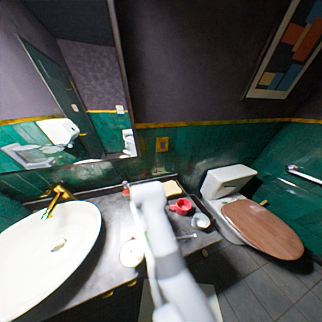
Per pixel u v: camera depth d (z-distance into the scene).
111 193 0.706
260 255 0.892
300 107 0.745
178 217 0.563
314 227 0.814
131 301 0.677
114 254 0.420
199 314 0.110
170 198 0.659
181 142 0.627
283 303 0.674
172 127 0.545
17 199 0.537
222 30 0.356
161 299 0.678
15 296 0.303
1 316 0.248
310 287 0.734
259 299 0.687
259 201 1.154
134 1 0.268
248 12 0.347
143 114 0.455
